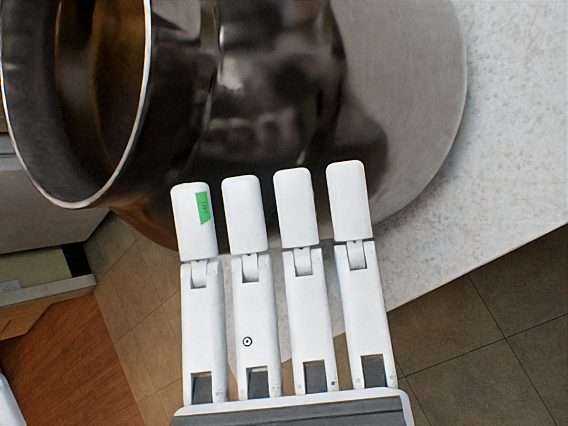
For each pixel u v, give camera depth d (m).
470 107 0.379
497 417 1.141
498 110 0.366
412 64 0.267
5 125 1.449
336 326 0.490
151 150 0.211
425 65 0.279
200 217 0.179
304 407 0.145
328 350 0.165
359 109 0.240
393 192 0.321
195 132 0.219
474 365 1.165
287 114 0.221
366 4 0.233
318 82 0.219
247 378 0.167
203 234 0.180
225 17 0.208
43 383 2.945
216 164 0.230
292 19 0.211
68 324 2.610
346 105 0.232
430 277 0.417
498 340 1.121
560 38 0.333
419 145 0.303
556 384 1.048
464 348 1.177
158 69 0.192
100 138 0.367
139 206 0.258
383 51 0.244
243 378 0.165
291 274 0.175
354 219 0.175
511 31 0.353
